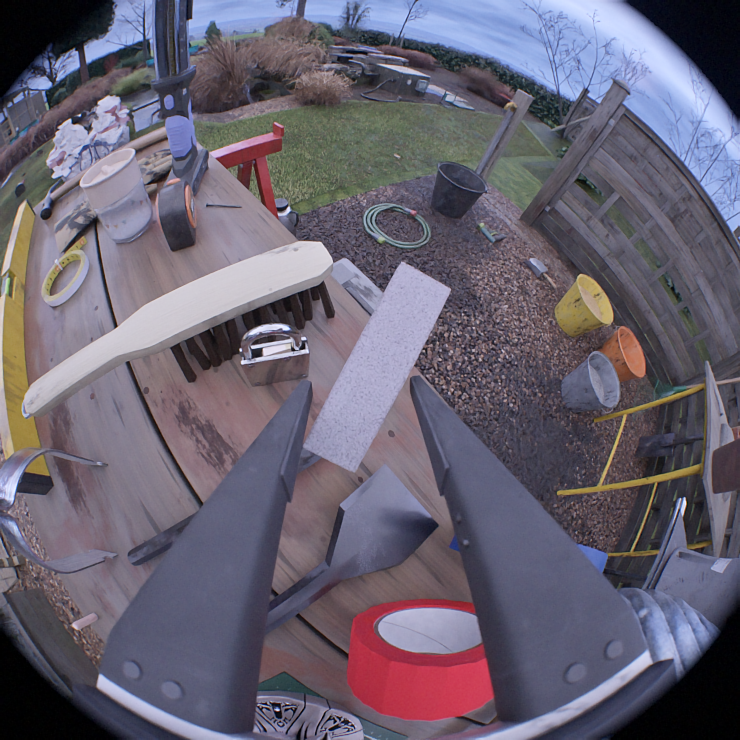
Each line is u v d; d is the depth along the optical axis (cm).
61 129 81.4
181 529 16.4
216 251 27.8
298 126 175.1
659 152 63.6
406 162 172.5
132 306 23.6
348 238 129.3
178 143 24.4
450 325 121.0
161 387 21.5
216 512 5.9
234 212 30.5
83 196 28.3
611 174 101.1
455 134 222.6
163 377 21.8
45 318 20.2
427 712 6.8
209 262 27.1
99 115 102.2
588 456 110.0
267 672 13.4
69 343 20.3
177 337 17.4
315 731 9.0
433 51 532.4
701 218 61.5
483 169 162.2
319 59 173.7
